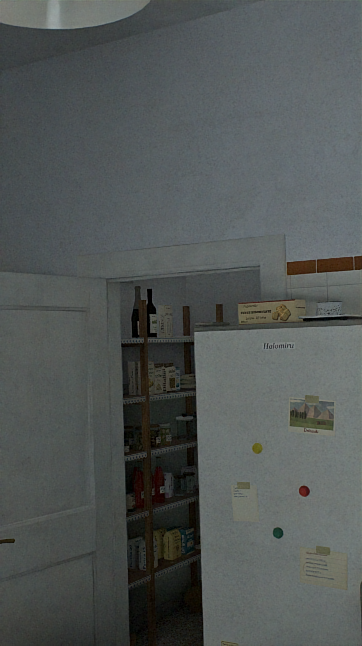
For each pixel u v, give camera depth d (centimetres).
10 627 330.3
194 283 599.2
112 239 382.4
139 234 374.7
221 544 270.0
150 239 371.6
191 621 548.1
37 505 344.0
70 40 381.2
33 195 407.4
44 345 350.8
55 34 373.5
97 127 387.6
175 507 579.7
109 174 383.7
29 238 408.5
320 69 330.5
